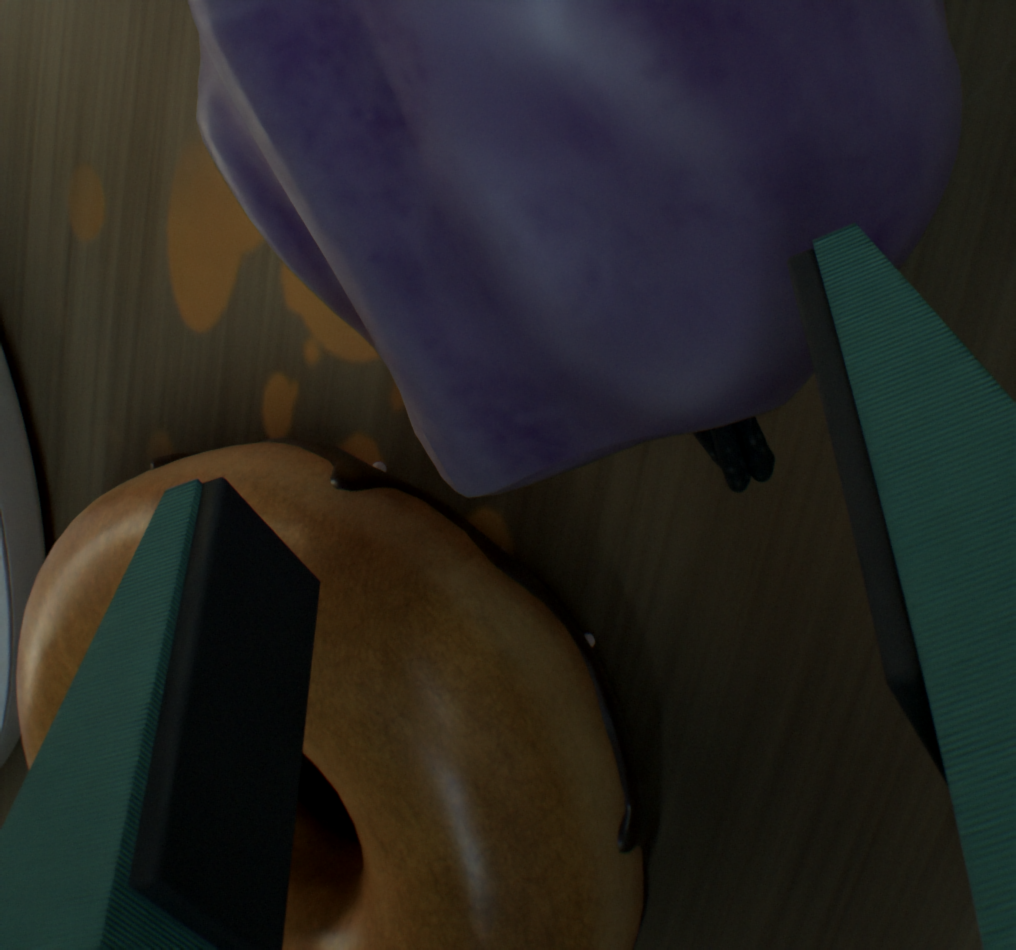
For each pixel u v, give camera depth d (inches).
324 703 7.01
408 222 5.07
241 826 3.44
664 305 4.85
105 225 9.83
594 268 4.86
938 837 7.05
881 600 2.73
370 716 6.91
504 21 4.61
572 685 7.19
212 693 3.59
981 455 2.83
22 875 3.19
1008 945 2.02
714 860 7.84
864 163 4.99
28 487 10.25
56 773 3.42
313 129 5.12
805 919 7.55
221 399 9.45
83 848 3.17
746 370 4.93
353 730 6.94
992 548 2.64
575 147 4.75
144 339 9.77
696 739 7.80
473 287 5.03
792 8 4.90
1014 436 2.82
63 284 10.16
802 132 4.84
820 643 7.31
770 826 7.61
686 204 4.76
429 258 5.08
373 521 7.47
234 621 3.83
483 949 6.81
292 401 9.07
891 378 3.12
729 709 7.66
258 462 7.91
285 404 9.11
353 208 5.13
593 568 8.03
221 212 9.22
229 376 9.38
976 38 6.50
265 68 5.14
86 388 10.18
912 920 7.18
